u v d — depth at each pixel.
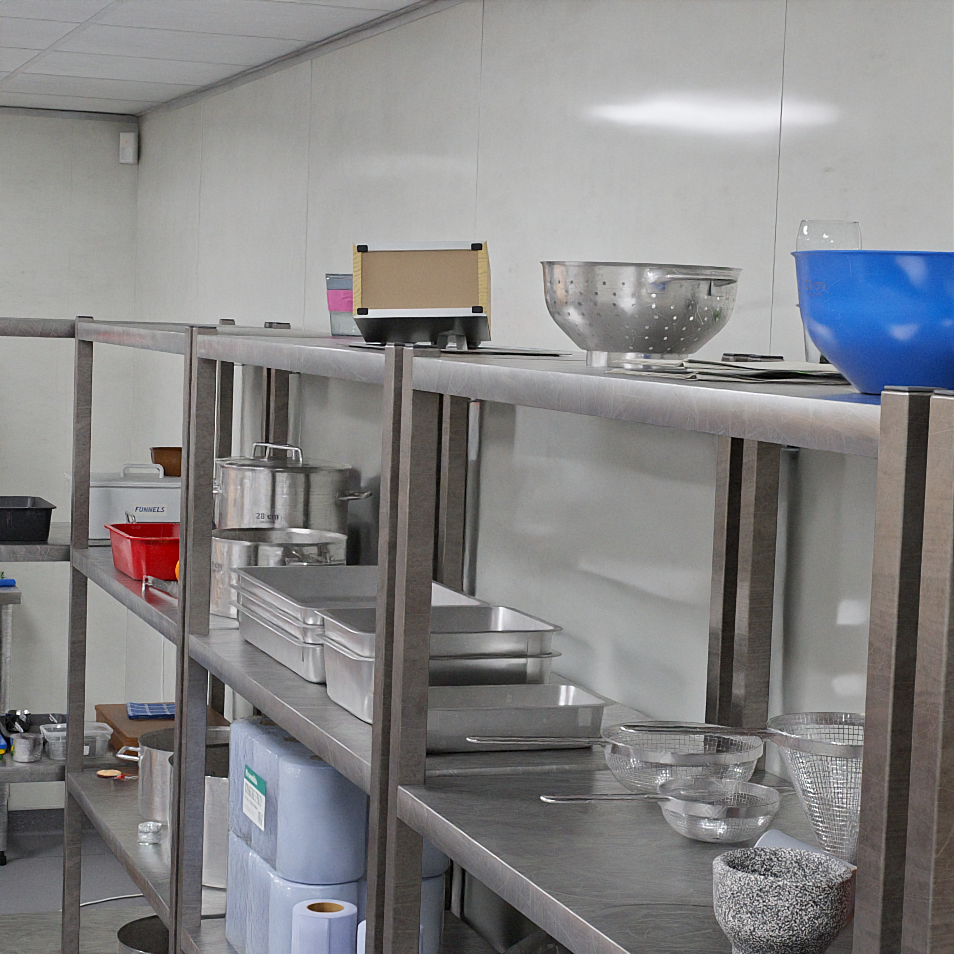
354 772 2.863
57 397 7.223
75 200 7.189
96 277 7.235
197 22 4.779
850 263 1.756
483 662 3.095
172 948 3.957
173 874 3.953
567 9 3.625
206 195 6.244
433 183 4.287
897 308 1.736
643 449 3.315
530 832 2.465
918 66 2.570
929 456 1.521
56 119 7.145
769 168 2.926
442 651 3.075
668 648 3.222
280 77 5.445
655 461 3.272
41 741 5.227
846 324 1.772
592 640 3.498
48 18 4.803
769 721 2.290
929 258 1.718
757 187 2.962
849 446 1.630
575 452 3.574
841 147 2.743
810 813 2.256
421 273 3.015
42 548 5.133
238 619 3.788
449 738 2.878
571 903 2.173
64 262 7.193
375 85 4.667
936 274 1.719
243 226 5.808
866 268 1.746
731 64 3.041
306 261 5.193
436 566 4.067
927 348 1.742
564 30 3.637
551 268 2.461
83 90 6.441
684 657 3.169
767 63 2.937
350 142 4.845
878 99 2.657
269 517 4.328
